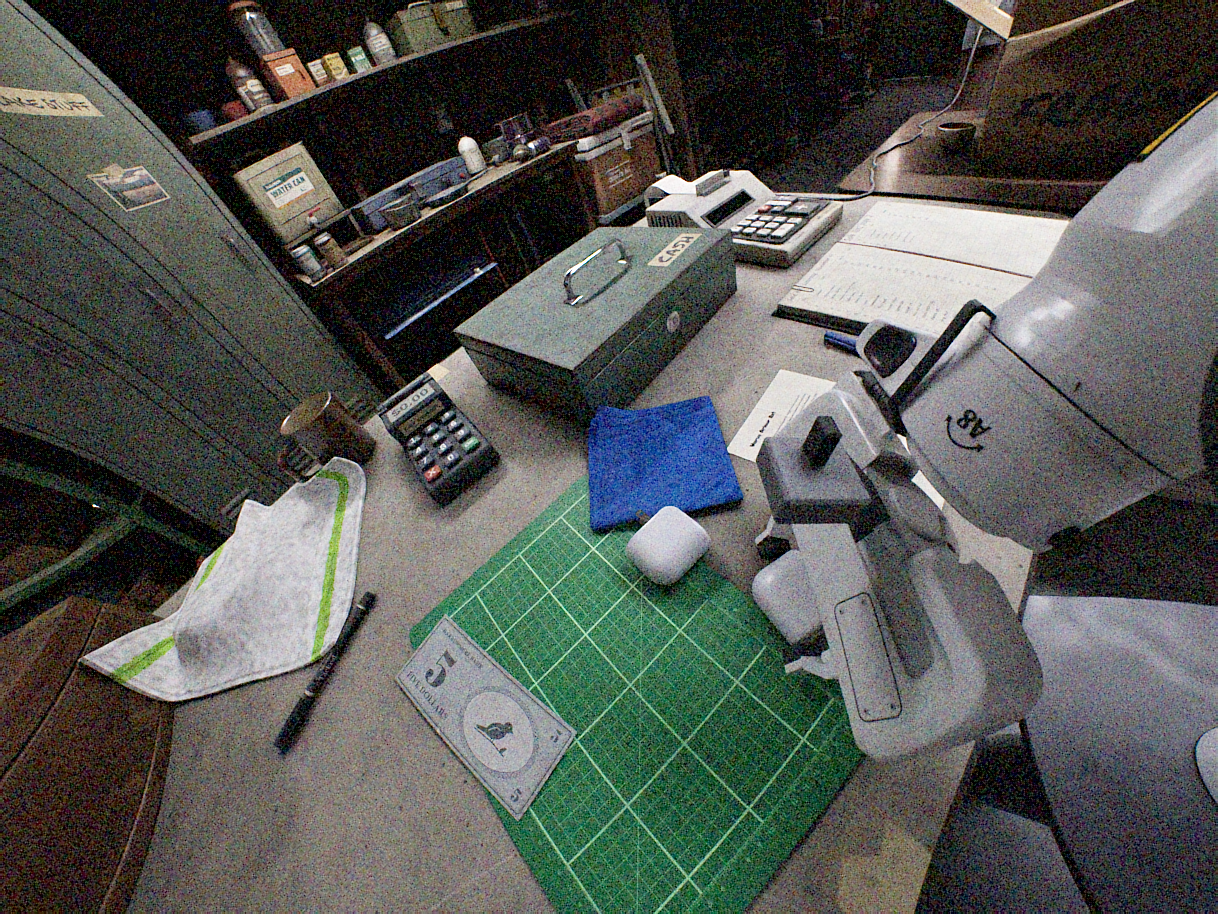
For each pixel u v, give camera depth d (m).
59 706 0.257
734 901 0.156
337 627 0.320
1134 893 0.217
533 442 0.435
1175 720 0.255
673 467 0.354
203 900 0.206
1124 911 0.214
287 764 0.253
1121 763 0.248
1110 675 0.281
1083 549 0.105
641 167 2.081
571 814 0.200
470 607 0.314
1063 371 0.097
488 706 0.254
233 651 0.333
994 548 0.235
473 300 2.381
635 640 0.264
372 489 0.459
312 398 0.481
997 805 0.463
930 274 0.428
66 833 0.221
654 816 0.191
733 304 0.515
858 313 0.413
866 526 0.161
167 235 0.963
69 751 0.244
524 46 1.920
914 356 0.159
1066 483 0.102
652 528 0.286
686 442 0.370
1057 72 0.474
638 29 1.931
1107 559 0.736
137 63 1.071
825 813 0.173
